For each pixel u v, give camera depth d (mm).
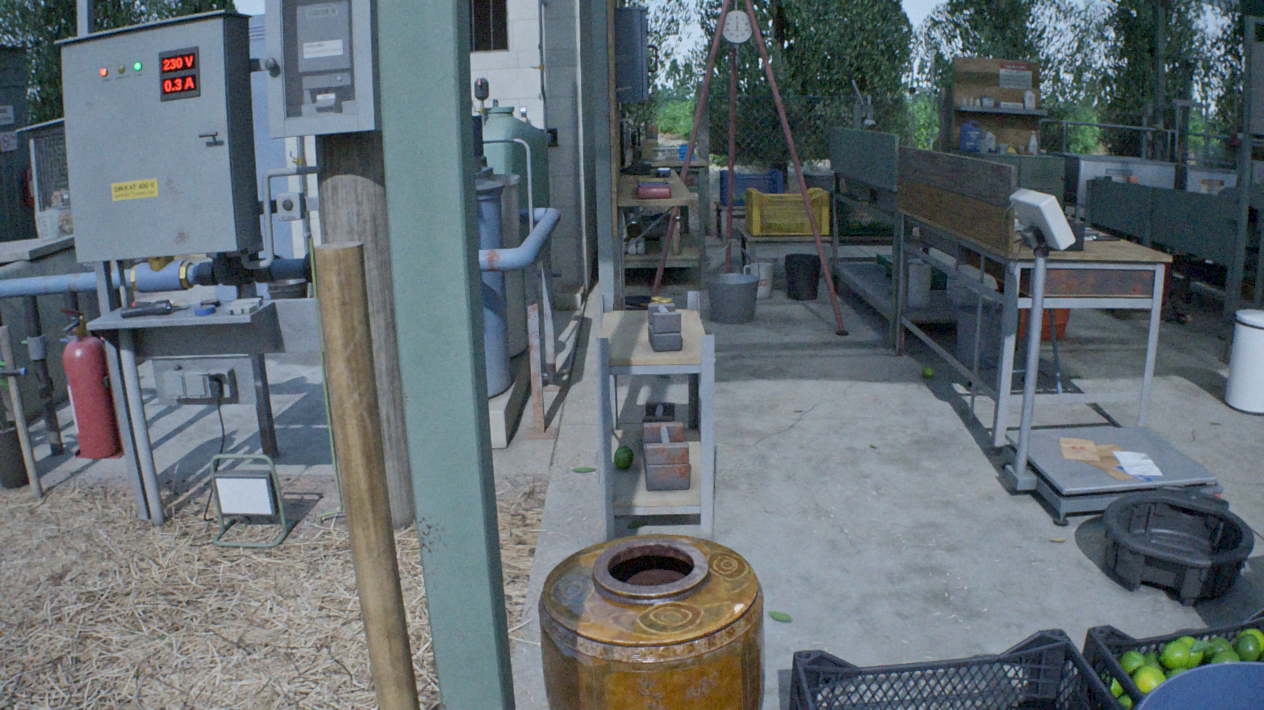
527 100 5680
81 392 2566
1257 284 3994
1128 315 5199
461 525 985
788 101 10641
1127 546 2157
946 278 5174
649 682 1375
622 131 4254
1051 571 2351
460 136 872
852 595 2310
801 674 1500
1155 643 1567
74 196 2307
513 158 4849
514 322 4019
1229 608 2049
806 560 2507
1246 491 2728
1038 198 2517
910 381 4087
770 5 11294
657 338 2527
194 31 2187
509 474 3162
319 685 1937
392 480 2698
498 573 1054
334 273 548
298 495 2987
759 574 2442
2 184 7758
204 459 3308
